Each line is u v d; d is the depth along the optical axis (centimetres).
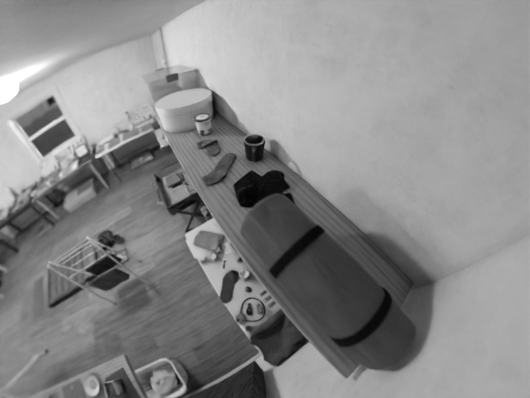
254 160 73.0
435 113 24.0
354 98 38.8
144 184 268.9
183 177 210.3
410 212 39.5
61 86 136.7
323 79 42.9
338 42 32.5
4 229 137.2
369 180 47.7
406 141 32.9
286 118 64.7
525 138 9.7
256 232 41.7
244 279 114.9
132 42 175.0
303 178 74.8
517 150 11.5
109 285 132.9
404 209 40.9
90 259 168.2
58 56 55.8
